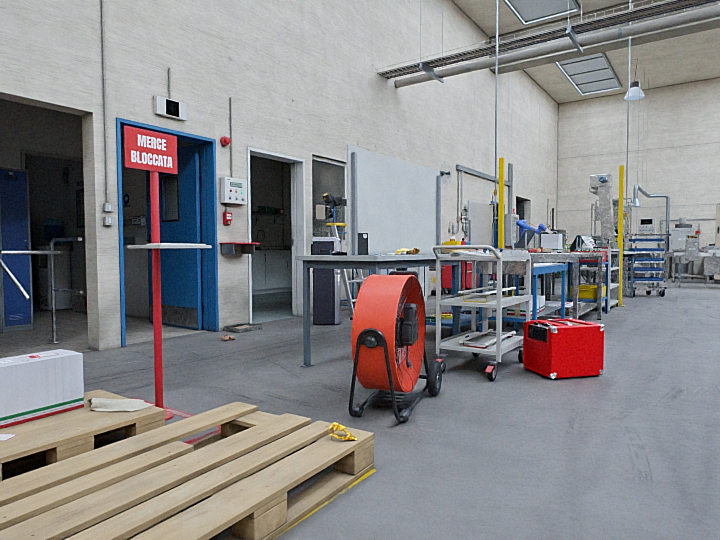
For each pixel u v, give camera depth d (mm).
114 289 4498
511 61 7269
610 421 2551
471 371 3614
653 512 1666
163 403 2879
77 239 4431
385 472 1974
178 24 4975
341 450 1836
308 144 6621
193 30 5120
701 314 6742
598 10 10512
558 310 5003
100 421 2158
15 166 5829
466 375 3499
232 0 5525
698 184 15060
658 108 15580
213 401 2914
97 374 3564
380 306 2516
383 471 1983
